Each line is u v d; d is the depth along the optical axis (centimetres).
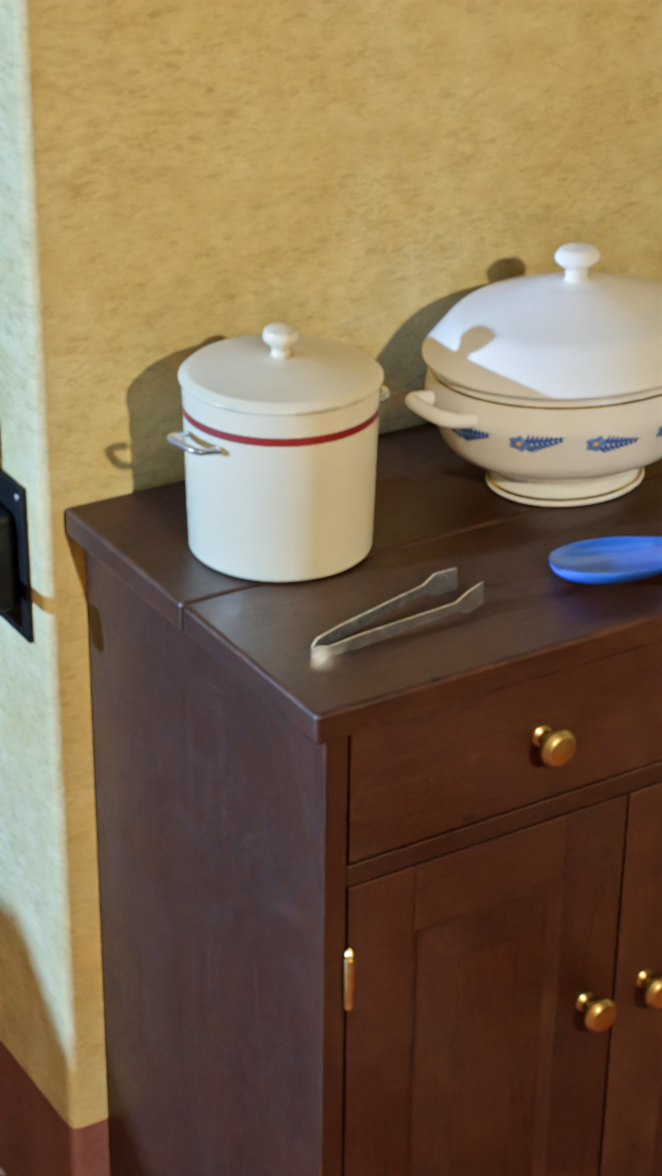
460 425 209.0
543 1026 216.5
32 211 204.3
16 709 233.8
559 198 233.8
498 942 208.2
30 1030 252.4
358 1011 202.1
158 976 229.0
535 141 229.5
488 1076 214.4
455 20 219.2
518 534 213.0
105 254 209.5
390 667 191.0
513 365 207.8
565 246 214.1
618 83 232.1
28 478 217.4
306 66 212.8
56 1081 249.1
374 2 213.9
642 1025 223.0
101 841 233.6
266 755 197.6
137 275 212.1
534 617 198.9
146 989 232.4
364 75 216.3
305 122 215.0
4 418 219.0
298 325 223.4
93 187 206.3
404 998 204.4
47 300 208.3
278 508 200.2
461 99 223.0
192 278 215.2
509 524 214.8
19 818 240.2
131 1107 243.4
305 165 216.8
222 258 216.0
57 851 233.7
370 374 201.8
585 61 228.9
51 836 233.6
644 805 210.9
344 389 198.7
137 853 226.4
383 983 202.3
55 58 199.6
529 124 228.3
